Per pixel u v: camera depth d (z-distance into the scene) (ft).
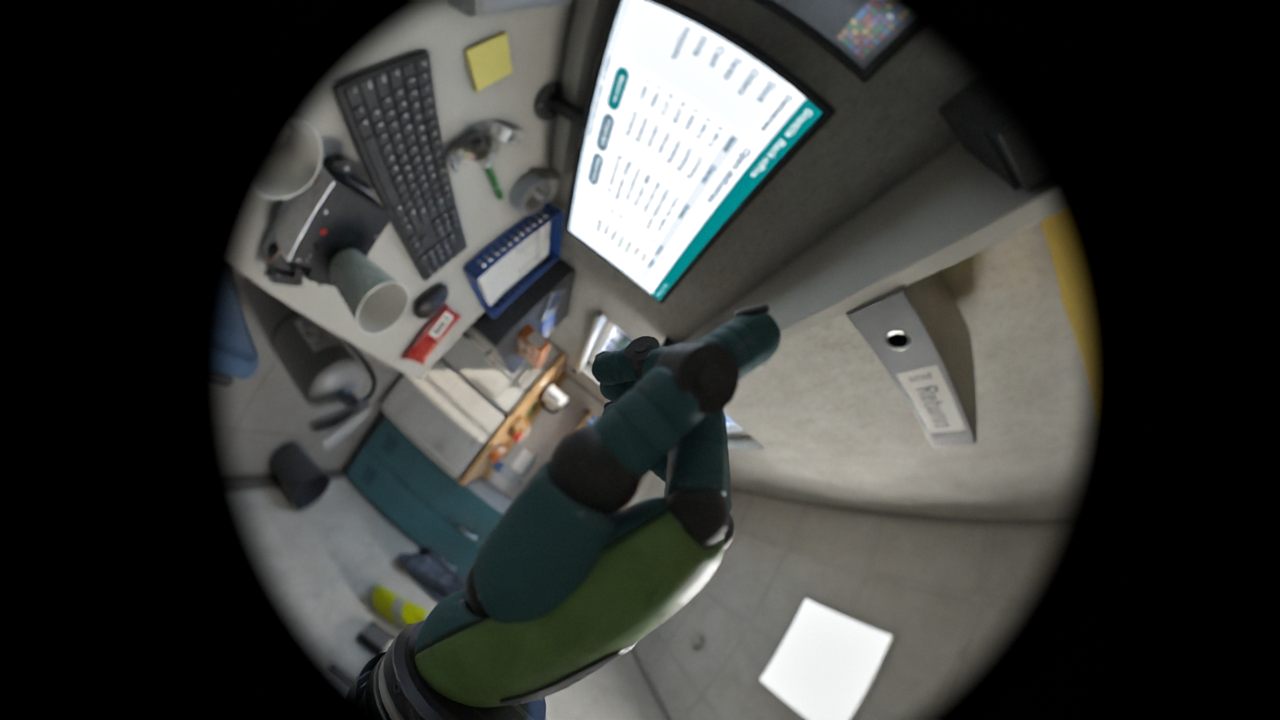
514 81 1.003
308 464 2.576
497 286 2.542
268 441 1.997
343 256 0.685
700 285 2.490
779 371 2.804
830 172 1.152
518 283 2.890
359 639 1.597
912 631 2.100
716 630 4.853
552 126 1.571
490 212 1.786
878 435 2.561
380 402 4.791
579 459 0.178
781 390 3.039
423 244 1.338
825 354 2.238
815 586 3.990
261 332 1.490
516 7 0.494
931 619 2.003
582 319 4.540
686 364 0.196
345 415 1.647
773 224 1.626
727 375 0.208
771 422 3.745
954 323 0.964
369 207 0.694
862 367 2.070
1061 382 0.794
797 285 1.366
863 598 3.101
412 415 4.921
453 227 1.481
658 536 0.178
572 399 8.280
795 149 0.876
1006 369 1.121
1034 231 0.572
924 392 0.912
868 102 0.754
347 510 3.471
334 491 3.504
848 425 2.768
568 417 8.111
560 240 2.825
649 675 4.924
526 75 1.022
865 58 0.448
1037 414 1.052
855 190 1.143
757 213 1.627
